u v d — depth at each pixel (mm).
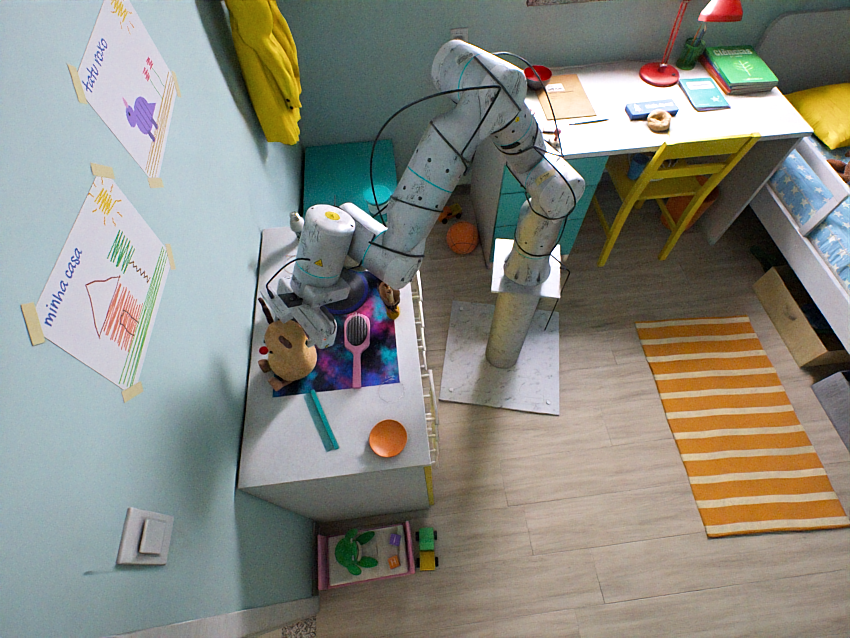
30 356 512
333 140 2163
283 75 1314
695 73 1922
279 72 1301
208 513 877
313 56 1811
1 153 504
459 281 2258
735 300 2173
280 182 1701
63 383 555
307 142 2156
